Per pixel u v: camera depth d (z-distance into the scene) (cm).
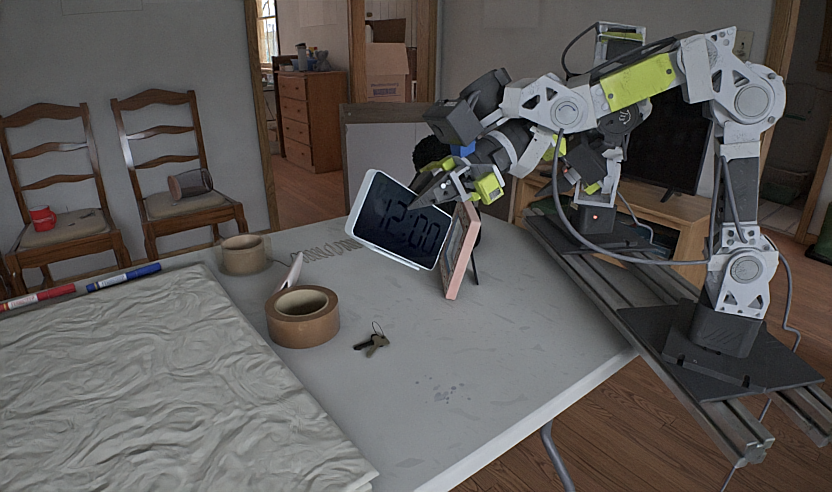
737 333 54.3
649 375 171.8
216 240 254.4
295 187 393.2
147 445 46.2
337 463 45.2
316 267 89.9
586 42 224.2
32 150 184.7
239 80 239.1
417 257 58.6
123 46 199.8
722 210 50.9
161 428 48.5
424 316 74.1
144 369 57.5
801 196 399.6
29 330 64.4
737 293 52.7
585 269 81.1
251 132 253.6
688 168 181.1
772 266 50.8
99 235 178.1
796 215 346.4
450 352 65.5
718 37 42.9
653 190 203.4
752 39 164.2
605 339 68.6
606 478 129.7
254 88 243.9
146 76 211.0
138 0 196.0
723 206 50.4
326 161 435.1
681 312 65.2
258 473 43.8
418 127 239.7
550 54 243.2
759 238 49.5
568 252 86.5
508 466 134.5
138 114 215.2
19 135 186.1
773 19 154.4
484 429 52.4
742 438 45.1
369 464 45.2
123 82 205.7
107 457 44.3
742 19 164.9
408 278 86.0
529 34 250.1
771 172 391.3
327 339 67.4
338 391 58.0
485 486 128.2
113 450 45.2
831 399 49.3
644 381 168.7
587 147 63.0
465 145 52.9
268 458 45.5
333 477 43.7
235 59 233.7
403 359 64.0
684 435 143.6
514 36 258.7
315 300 72.6
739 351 54.9
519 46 257.9
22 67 177.0
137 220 233.2
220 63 229.9
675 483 126.8
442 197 53.8
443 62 311.8
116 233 181.1
